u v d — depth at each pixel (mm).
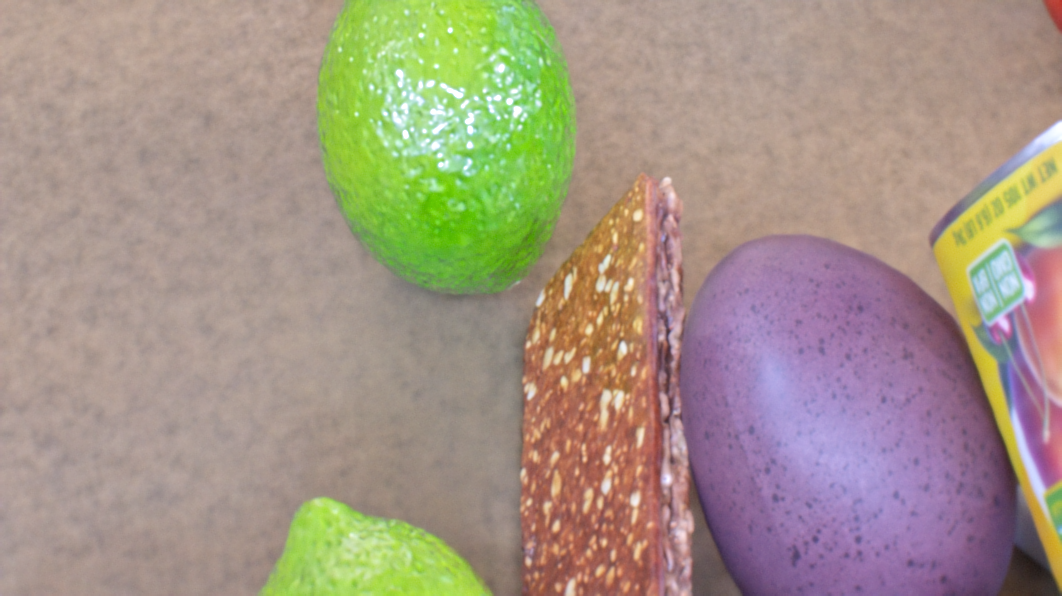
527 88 476
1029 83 547
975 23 558
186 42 550
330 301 507
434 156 471
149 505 475
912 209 524
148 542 470
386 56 473
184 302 506
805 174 530
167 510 475
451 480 480
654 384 442
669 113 540
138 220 519
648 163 531
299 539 407
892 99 543
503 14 479
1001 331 403
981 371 419
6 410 488
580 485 450
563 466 458
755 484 419
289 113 538
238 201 522
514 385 495
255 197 523
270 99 540
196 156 530
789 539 418
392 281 510
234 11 556
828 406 413
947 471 417
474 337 502
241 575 466
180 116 537
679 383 448
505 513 476
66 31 552
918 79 547
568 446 459
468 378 495
